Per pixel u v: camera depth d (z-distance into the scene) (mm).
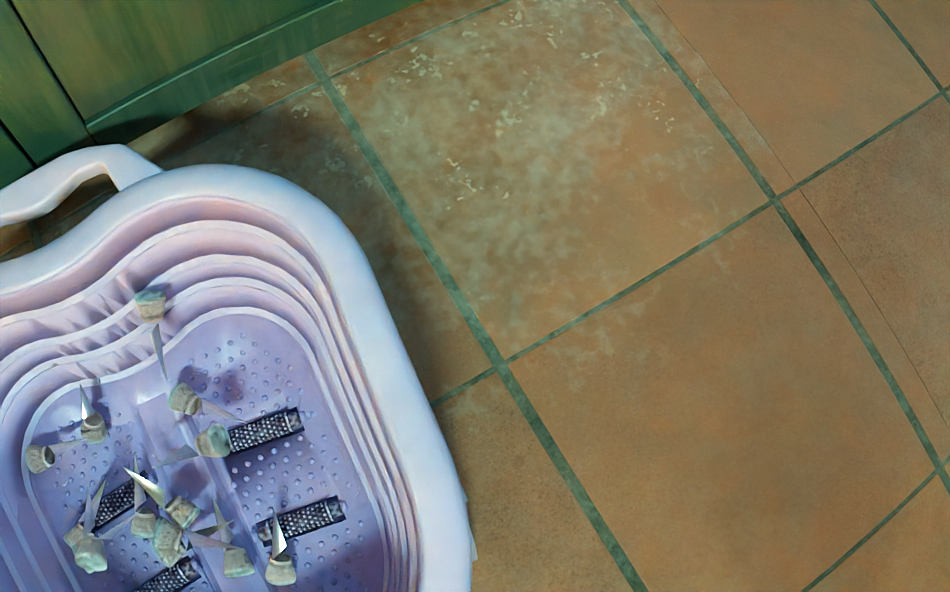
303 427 664
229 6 599
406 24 811
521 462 678
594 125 788
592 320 723
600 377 707
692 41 835
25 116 548
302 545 625
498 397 694
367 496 619
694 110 805
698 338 725
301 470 645
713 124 802
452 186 755
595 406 698
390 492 551
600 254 744
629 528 665
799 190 786
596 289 733
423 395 498
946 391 727
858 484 690
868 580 660
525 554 652
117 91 606
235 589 600
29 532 553
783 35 852
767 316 738
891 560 667
